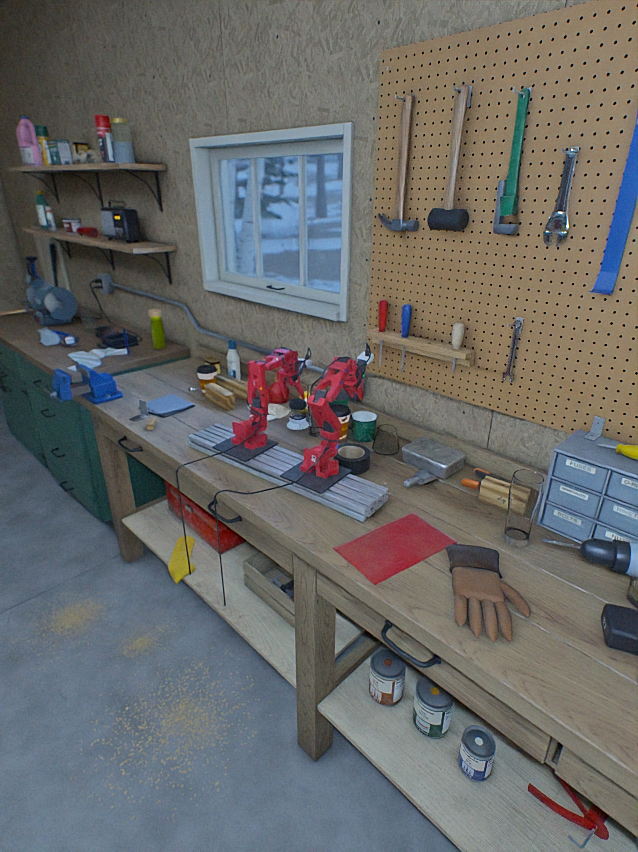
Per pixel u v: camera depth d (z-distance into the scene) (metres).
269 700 1.808
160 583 2.335
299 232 1.893
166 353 2.532
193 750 1.653
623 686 0.867
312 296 1.937
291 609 1.743
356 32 1.417
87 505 2.652
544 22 1.080
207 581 1.978
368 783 1.564
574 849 1.200
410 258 1.479
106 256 2.913
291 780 1.571
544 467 1.402
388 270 1.547
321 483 1.359
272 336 2.093
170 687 1.855
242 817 1.483
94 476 2.474
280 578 1.981
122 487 2.300
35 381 2.542
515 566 1.133
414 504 1.352
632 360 1.147
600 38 1.023
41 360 2.414
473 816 1.255
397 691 1.488
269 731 1.708
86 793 1.543
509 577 1.101
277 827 1.460
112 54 2.303
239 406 1.955
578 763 0.873
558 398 1.292
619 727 0.803
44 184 3.313
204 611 2.182
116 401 1.996
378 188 1.486
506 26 1.132
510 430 1.441
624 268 1.105
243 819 1.478
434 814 1.258
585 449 1.175
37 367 2.529
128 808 1.506
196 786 1.557
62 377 1.874
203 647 2.013
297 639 1.456
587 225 1.131
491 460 1.489
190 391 2.097
